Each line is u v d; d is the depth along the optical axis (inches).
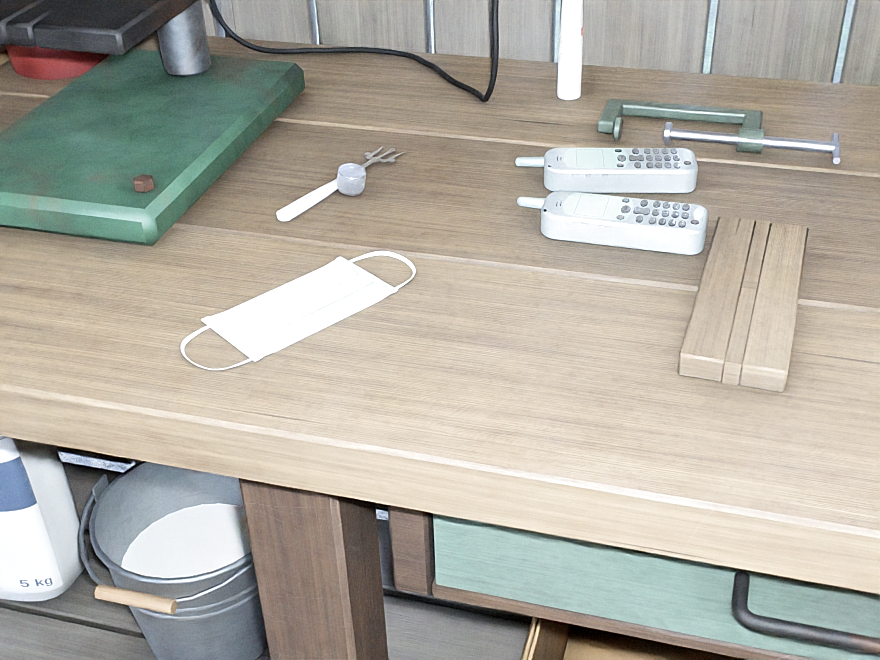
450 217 37.23
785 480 26.22
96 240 36.62
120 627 55.38
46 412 30.24
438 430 28.10
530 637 42.11
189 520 54.76
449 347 31.05
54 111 42.02
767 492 25.91
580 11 43.12
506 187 38.89
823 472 26.41
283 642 36.46
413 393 29.38
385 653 39.72
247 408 29.07
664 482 26.28
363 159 41.05
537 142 41.85
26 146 39.52
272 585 34.94
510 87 46.25
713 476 26.41
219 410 29.03
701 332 30.06
